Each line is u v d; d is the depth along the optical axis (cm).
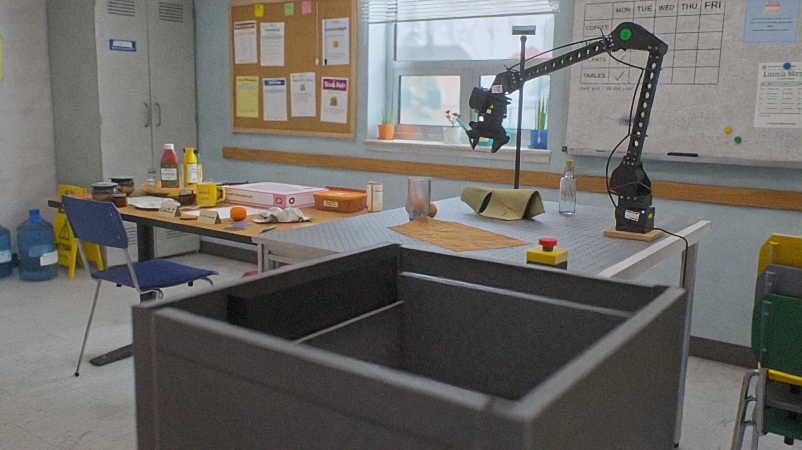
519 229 210.9
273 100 485.4
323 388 80.7
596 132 358.7
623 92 348.3
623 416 92.8
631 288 120.9
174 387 96.8
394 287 145.7
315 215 281.3
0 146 477.0
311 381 81.7
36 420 263.6
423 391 72.7
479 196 238.2
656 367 104.3
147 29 492.2
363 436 78.2
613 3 345.7
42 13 489.6
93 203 270.7
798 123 306.7
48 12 489.5
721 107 323.7
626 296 121.5
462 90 423.0
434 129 432.9
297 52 467.5
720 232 331.7
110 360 321.5
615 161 356.1
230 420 90.9
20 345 341.6
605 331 121.6
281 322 119.1
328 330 126.0
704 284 338.8
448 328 140.0
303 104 470.1
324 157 465.2
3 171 480.4
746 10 312.7
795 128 307.7
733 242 329.0
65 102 491.4
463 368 139.2
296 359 82.6
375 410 76.7
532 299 128.8
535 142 382.7
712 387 307.6
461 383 139.9
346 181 459.0
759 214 321.2
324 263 133.9
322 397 81.0
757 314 158.1
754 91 315.0
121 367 316.6
